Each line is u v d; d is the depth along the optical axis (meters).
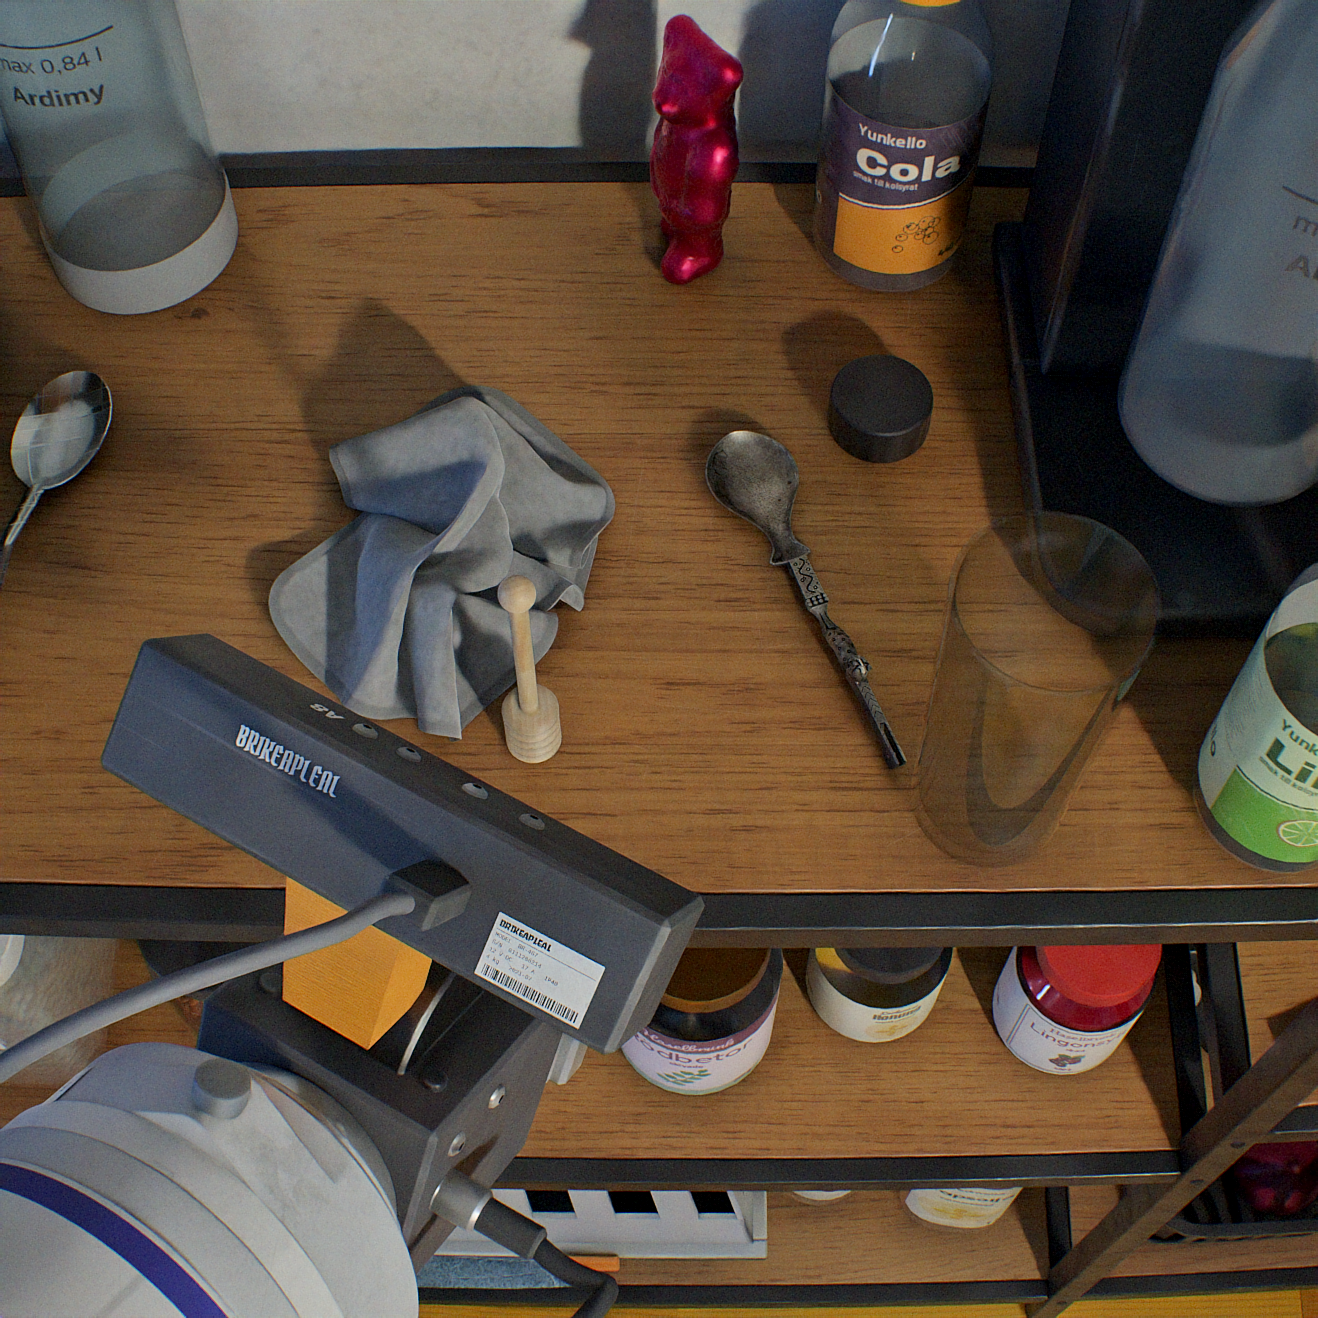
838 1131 0.990
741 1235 1.186
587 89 0.818
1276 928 0.650
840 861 0.659
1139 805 0.669
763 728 0.686
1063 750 0.681
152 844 0.664
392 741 0.377
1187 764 0.677
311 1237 0.346
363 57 0.800
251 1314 0.325
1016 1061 1.008
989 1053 1.011
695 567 0.722
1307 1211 1.326
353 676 0.691
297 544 0.729
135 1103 0.351
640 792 0.674
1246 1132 0.892
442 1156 0.398
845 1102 0.998
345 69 0.806
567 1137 0.990
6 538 0.714
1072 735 0.684
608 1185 0.982
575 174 0.828
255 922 0.650
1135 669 0.697
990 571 0.720
